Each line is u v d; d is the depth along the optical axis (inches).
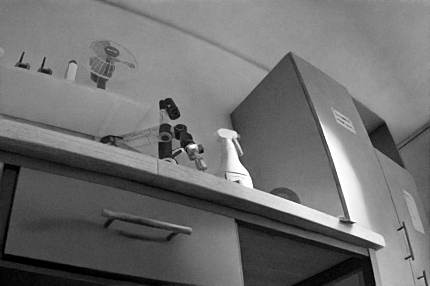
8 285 23.48
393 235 47.26
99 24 72.07
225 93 78.62
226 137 36.96
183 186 26.40
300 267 40.48
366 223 44.35
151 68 71.66
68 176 23.90
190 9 78.31
